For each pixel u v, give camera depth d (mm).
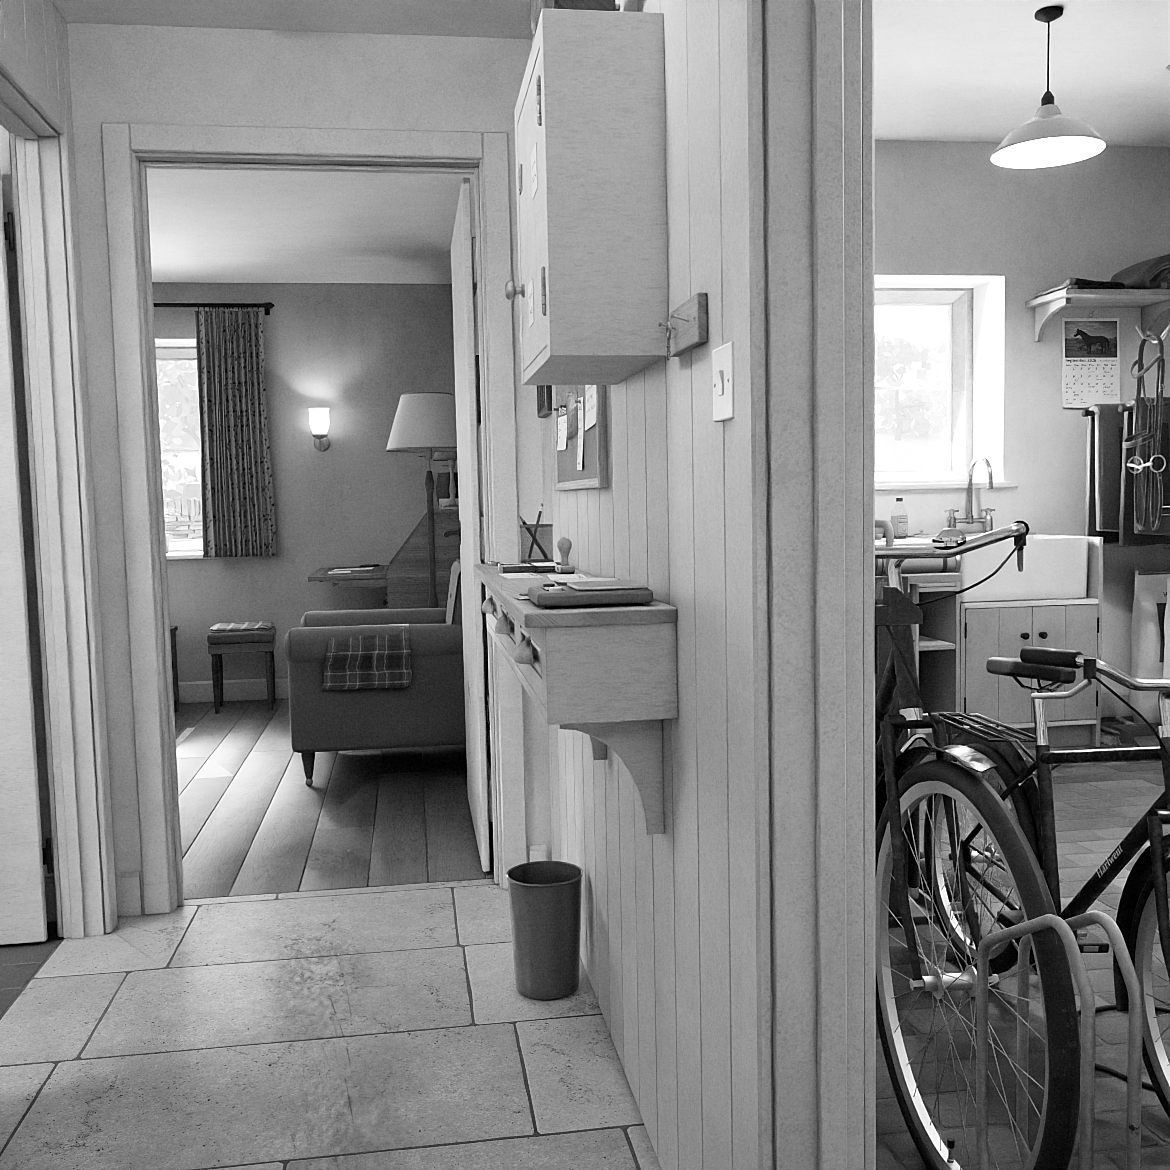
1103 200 5473
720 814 1470
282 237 5471
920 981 1820
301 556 6718
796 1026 1270
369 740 4602
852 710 1251
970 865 2656
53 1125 2118
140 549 3122
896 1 3805
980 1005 1658
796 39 1186
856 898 1269
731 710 1403
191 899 3329
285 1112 2146
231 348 6464
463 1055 2352
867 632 1255
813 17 1177
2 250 2855
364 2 2929
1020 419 5497
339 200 4829
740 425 1261
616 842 2255
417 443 5388
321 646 4524
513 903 2605
